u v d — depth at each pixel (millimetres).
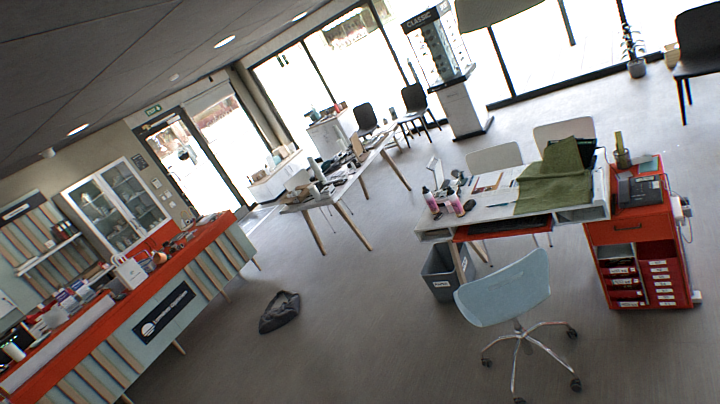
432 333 2825
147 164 6354
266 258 5419
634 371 1954
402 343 2881
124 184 6028
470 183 2781
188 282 4332
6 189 4940
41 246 5087
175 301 4183
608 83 4948
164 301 4098
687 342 1945
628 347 2070
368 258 4132
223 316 4573
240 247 4881
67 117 3316
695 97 3747
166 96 6733
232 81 7897
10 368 3073
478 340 2581
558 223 2133
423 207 4508
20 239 4951
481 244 3426
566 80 5458
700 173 2877
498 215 2303
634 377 1930
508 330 2534
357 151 4445
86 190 5620
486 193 2575
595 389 1972
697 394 1738
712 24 3293
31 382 3163
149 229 6109
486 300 1792
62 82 2161
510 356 2367
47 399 3224
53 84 2097
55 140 4275
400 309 3211
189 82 6573
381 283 3643
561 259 2832
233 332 4158
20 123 2540
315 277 4325
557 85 5531
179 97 6970
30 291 4942
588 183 2133
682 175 2951
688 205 1983
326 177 4575
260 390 3178
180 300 4226
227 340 4078
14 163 4189
